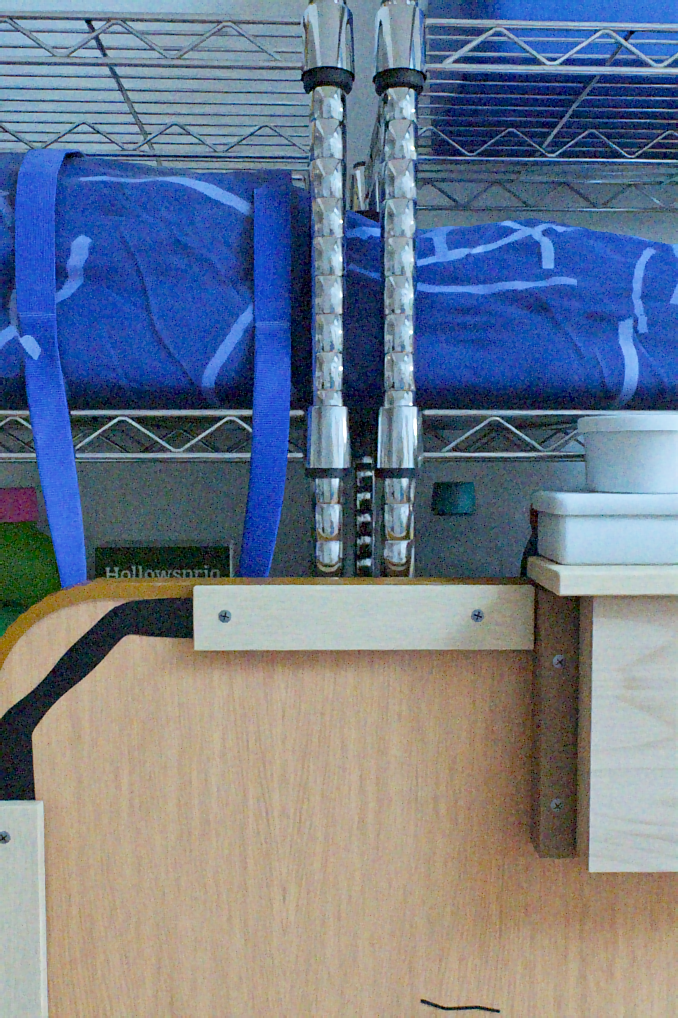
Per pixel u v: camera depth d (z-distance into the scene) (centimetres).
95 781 55.0
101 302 57.5
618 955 55.9
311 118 56.4
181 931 55.6
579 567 49.8
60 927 55.5
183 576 82.7
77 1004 55.8
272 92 68.0
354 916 55.6
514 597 53.2
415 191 56.9
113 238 56.9
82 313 57.0
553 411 58.7
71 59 55.9
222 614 53.0
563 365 59.6
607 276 59.5
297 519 97.0
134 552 82.2
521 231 60.9
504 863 55.5
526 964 55.8
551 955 55.8
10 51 92.5
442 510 84.8
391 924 55.6
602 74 57.6
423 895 55.5
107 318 57.1
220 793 55.1
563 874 55.5
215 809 55.1
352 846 55.3
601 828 50.0
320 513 57.6
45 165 56.7
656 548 50.5
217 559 82.8
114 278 58.0
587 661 50.3
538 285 59.2
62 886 55.4
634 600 49.3
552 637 52.0
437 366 60.1
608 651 49.4
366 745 55.0
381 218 57.3
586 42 57.3
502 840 55.4
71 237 56.3
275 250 58.3
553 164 85.2
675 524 50.4
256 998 55.9
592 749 49.8
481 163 84.9
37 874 54.0
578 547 50.5
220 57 93.5
